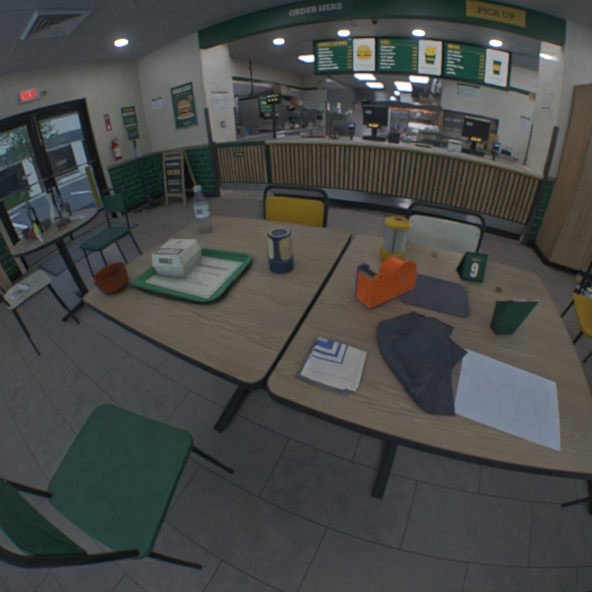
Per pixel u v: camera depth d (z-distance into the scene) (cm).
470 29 198.1
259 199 389.1
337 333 58.4
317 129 724.2
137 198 419.5
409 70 317.2
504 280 71.3
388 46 304.6
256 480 93.1
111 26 164.1
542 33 110.5
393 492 84.7
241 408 121.5
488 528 63.4
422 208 296.8
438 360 48.9
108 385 130.4
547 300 61.7
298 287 73.1
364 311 63.8
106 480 53.4
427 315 61.1
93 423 67.0
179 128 363.8
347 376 48.1
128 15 154.6
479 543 59.8
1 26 67.5
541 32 110.5
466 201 265.5
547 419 34.2
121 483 53.5
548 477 70.8
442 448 35.3
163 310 67.7
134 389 129.2
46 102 213.5
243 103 484.7
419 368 48.6
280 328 60.6
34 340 159.3
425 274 75.6
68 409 114.4
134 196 412.3
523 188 220.2
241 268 79.1
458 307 62.2
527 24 113.3
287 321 62.4
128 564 59.1
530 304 45.9
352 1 175.6
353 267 80.2
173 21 202.2
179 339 58.8
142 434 66.3
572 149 151.9
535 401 37.9
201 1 168.6
